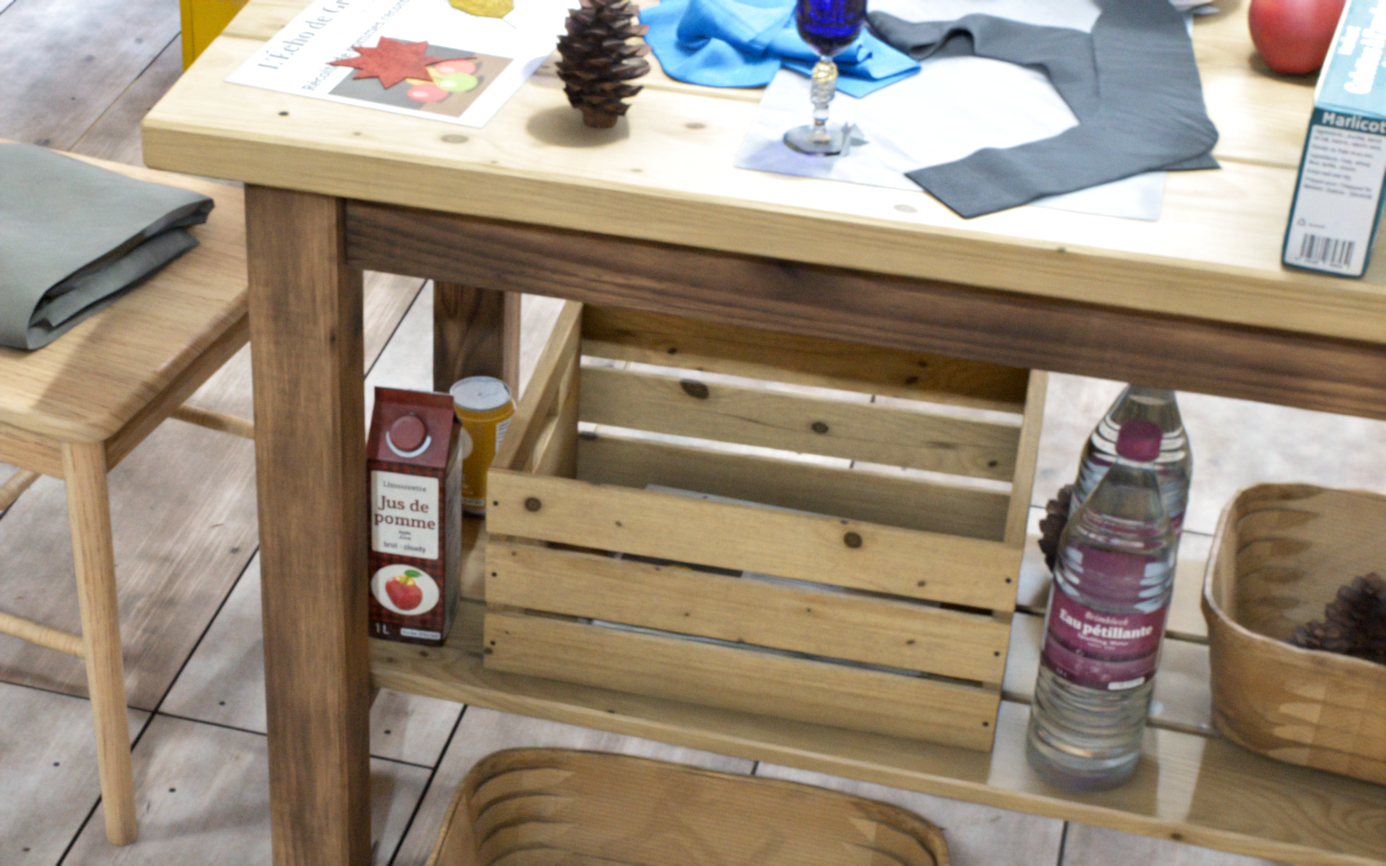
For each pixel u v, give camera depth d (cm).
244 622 264.5
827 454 232.9
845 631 207.3
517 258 186.1
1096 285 166.5
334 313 191.7
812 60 187.6
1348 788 205.5
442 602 219.6
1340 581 219.2
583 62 180.4
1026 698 215.9
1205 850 234.0
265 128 181.5
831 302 180.0
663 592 210.3
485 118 182.0
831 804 218.2
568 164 176.1
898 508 233.9
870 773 209.3
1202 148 175.6
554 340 225.5
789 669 210.9
